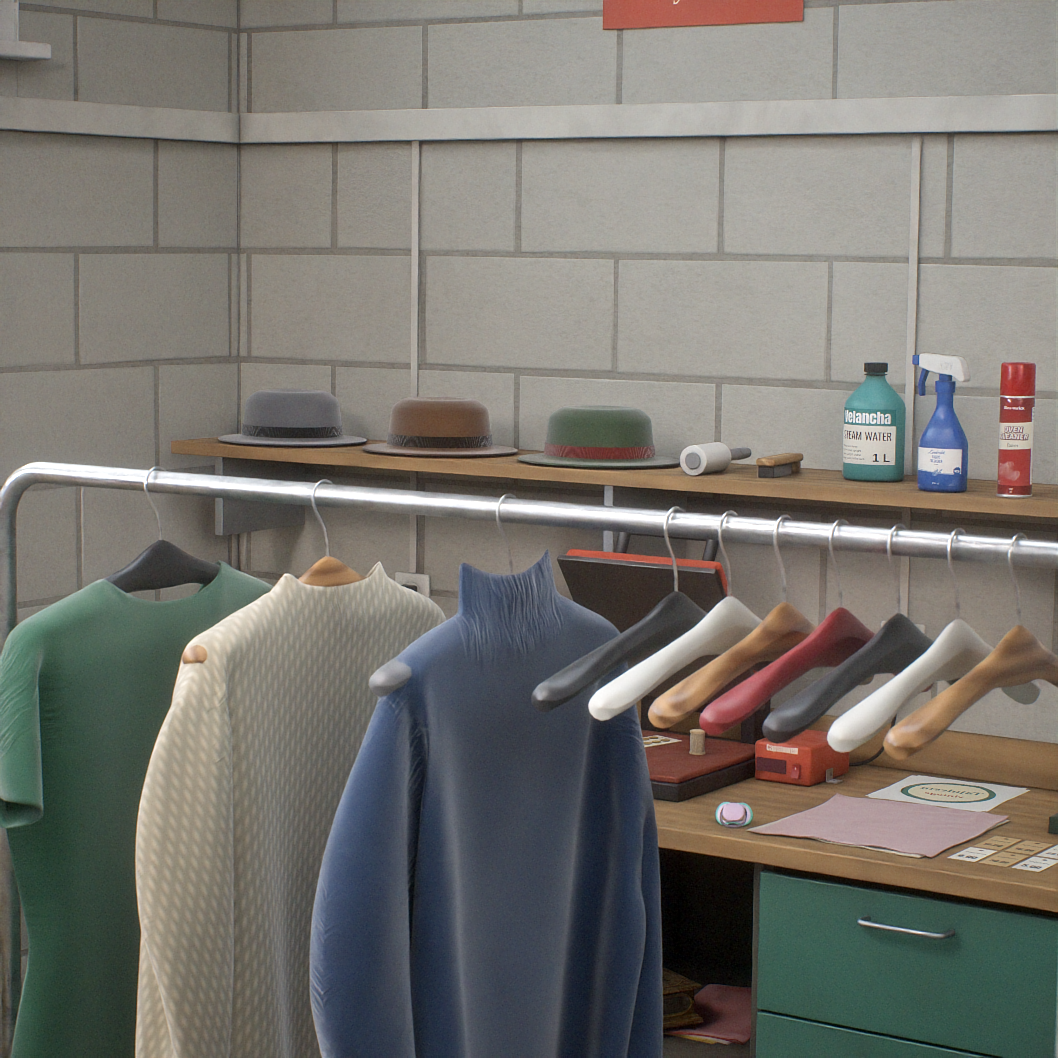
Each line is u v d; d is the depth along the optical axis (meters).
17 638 2.732
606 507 2.554
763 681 2.300
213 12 5.211
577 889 2.803
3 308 4.785
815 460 4.617
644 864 2.801
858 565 4.586
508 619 2.606
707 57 4.670
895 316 4.504
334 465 5.237
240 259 5.328
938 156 4.433
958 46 4.395
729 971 4.745
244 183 5.303
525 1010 2.679
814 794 4.340
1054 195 4.321
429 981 2.500
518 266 4.940
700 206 4.706
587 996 2.825
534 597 2.646
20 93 4.781
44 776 2.762
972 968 3.820
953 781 4.454
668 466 4.621
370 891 2.423
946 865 3.852
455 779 2.543
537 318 4.925
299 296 5.248
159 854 2.563
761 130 4.586
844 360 4.567
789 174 4.596
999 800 4.307
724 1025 4.394
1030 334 4.367
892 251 4.497
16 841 2.756
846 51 4.512
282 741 2.687
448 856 2.508
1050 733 4.408
